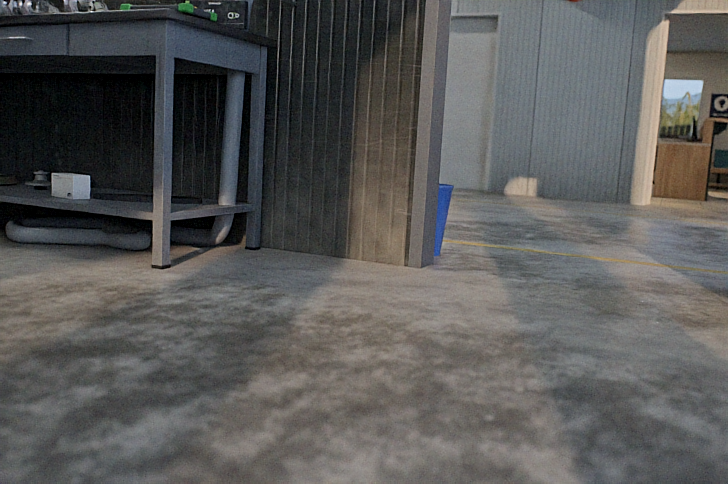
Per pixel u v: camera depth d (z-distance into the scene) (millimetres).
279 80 3002
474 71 8346
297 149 3001
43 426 1132
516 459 1118
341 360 1578
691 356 1767
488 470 1074
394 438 1173
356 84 2858
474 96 8378
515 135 8121
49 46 2606
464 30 8343
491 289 2485
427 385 1445
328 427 1203
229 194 2899
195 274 2443
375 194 2874
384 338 1778
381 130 2834
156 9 2348
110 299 2011
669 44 13052
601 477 1069
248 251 2999
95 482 963
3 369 1383
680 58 13983
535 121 8010
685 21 10887
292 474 1025
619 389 1485
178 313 1902
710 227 5423
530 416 1305
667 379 1570
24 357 1463
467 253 3310
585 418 1309
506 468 1084
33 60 2943
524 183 8136
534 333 1911
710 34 11826
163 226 2477
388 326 1897
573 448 1171
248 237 3037
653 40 7410
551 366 1621
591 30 7656
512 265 3037
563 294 2469
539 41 7897
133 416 1197
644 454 1161
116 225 2872
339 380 1444
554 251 3552
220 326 1798
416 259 2826
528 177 8110
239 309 1987
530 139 8055
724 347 1872
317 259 2900
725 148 13821
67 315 1812
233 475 1010
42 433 1106
